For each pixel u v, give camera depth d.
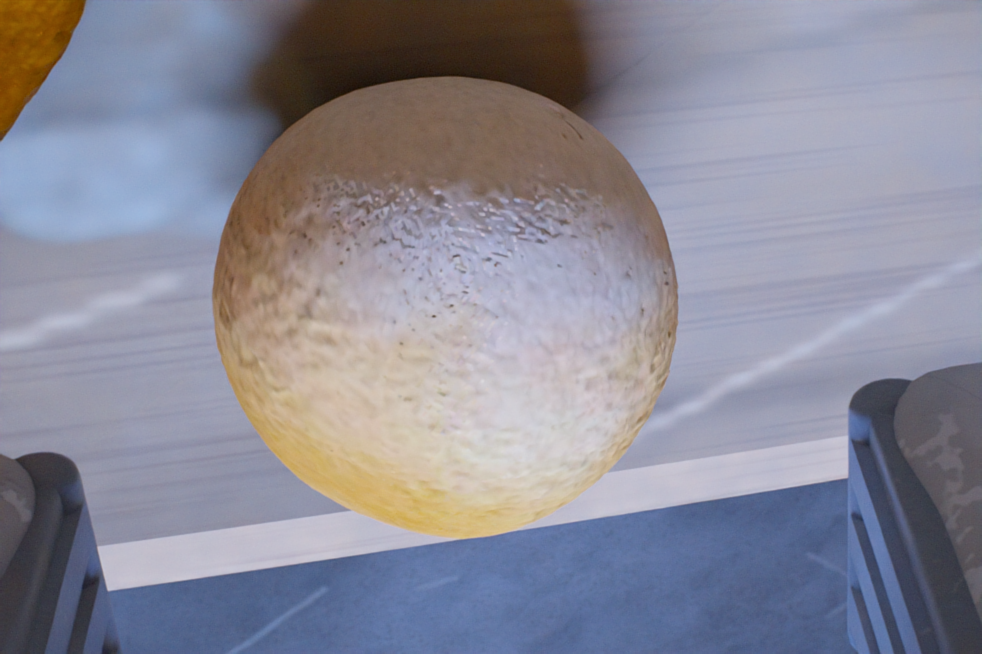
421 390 0.118
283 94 0.135
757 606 1.882
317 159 0.122
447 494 0.122
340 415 0.120
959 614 0.089
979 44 0.149
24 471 0.104
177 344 0.149
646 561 1.785
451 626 1.777
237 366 0.125
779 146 0.151
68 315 0.144
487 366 0.118
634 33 0.140
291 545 0.168
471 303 0.117
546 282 0.119
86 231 0.139
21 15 0.117
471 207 0.118
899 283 0.165
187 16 0.129
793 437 0.176
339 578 1.689
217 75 0.133
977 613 0.089
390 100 0.124
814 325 0.166
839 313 0.166
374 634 1.756
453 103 0.123
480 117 0.122
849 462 0.105
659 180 0.150
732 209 0.154
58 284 0.142
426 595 1.736
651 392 0.126
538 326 0.118
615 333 0.121
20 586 0.096
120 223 0.139
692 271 0.158
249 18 0.130
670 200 0.152
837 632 1.952
